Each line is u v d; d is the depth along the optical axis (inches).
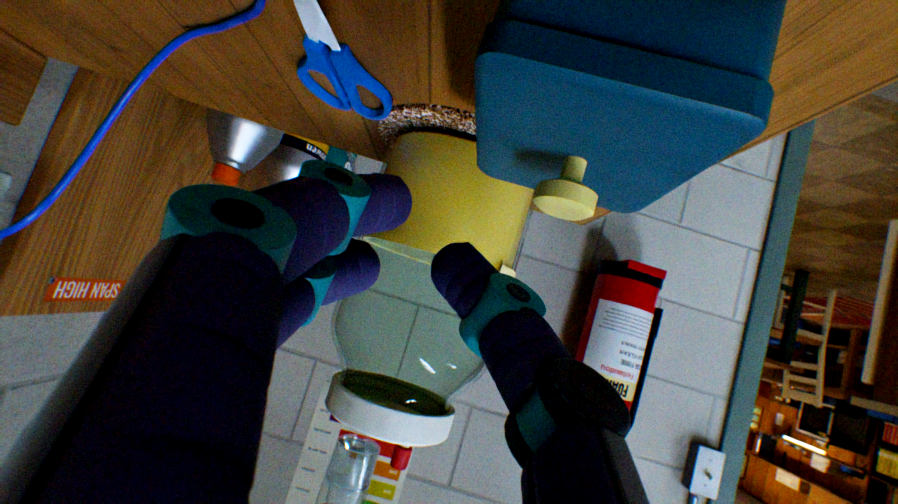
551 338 3.36
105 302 21.21
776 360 119.65
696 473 40.47
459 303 3.93
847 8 4.39
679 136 4.54
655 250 44.07
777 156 45.95
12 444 19.34
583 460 2.40
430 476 40.50
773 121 6.52
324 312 41.44
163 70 12.82
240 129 19.74
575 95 4.37
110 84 17.78
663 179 5.70
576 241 43.66
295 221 2.37
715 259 44.36
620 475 2.34
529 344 3.28
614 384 35.74
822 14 4.54
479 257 4.11
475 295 3.83
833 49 4.93
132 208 21.07
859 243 92.99
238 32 8.96
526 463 2.72
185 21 9.21
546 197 5.62
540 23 4.29
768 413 229.49
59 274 18.15
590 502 2.17
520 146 6.05
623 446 2.60
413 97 9.48
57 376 20.67
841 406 174.79
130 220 21.19
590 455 2.42
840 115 55.88
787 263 120.69
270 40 8.88
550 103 4.67
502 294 3.65
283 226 2.19
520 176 7.30
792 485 194.66
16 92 14.52
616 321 36.55
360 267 3.89
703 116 4.10
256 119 14.95
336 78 9.20
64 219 17.59
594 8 4.27
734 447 41.88
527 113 5.05
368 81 8.93
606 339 36.55
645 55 4.11
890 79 5.10
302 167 2.98
